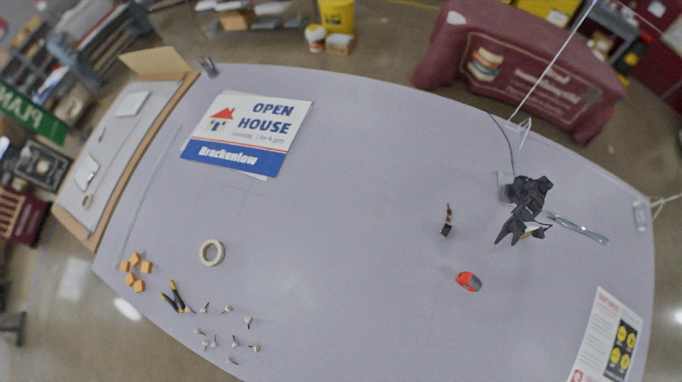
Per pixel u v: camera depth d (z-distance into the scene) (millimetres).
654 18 1185
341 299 813
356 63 2313
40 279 1960
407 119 992
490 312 757
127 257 923
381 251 847
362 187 917
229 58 2564
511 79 1723
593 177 857
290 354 774
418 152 943
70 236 2070
